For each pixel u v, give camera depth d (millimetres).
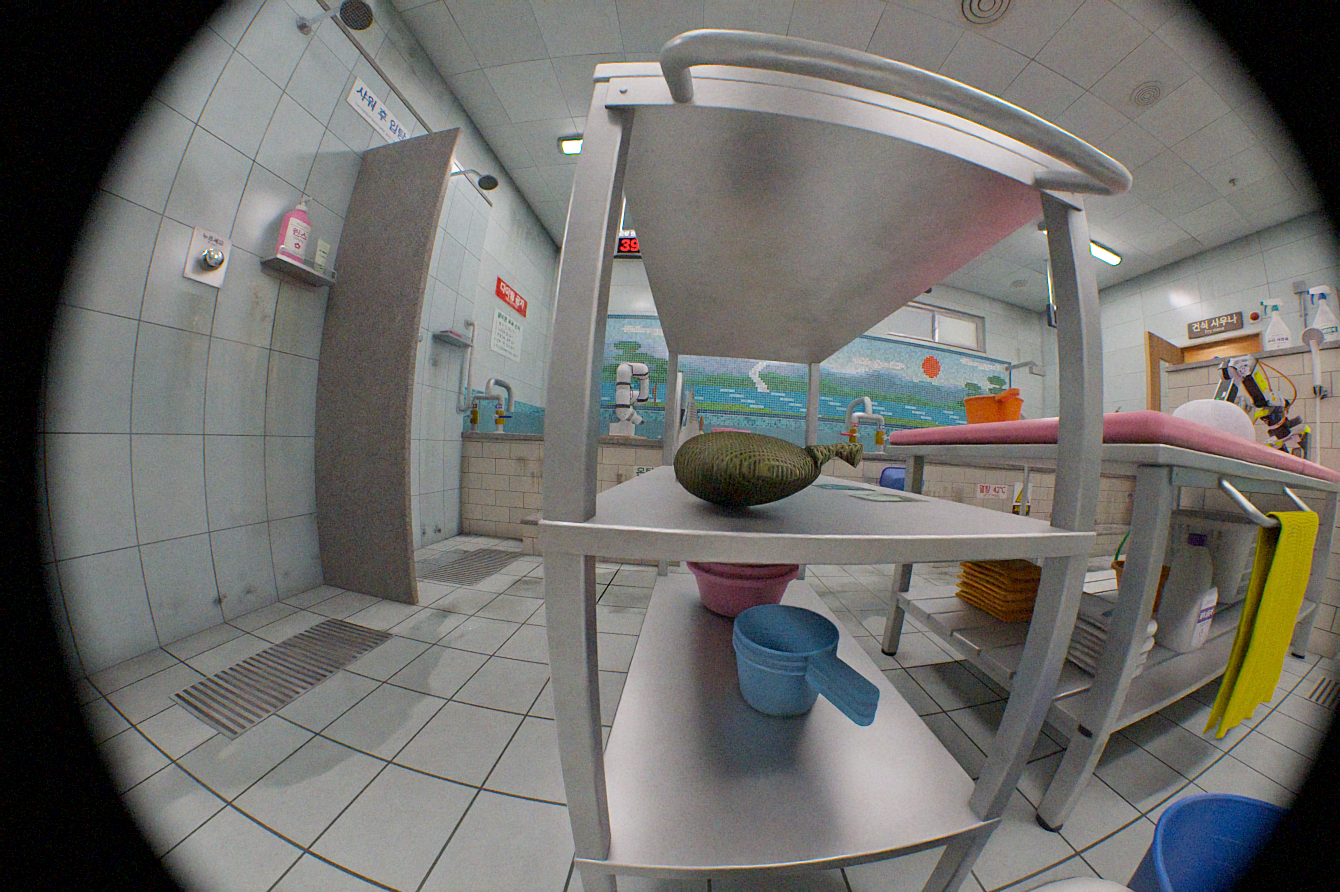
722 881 338
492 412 2593
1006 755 231
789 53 106
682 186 298
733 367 3565
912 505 350
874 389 3632
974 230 298
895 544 202
